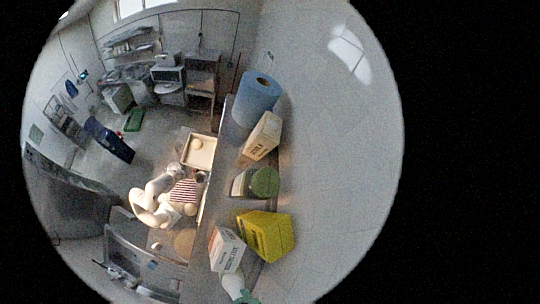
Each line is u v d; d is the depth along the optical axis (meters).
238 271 0.135
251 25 1.025
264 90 0.339
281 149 0.400
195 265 0.212
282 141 0.404
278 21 0.402
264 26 0.717
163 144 1.951
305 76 0.269
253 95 0.359
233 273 0.129
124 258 0.447
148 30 1.099
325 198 0.135
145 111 2.293
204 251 0.248
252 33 1.139
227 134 0.485
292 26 0.271
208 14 0.982
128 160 1.612
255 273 0.182
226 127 0.503
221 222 0.310
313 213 0.150
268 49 0.644
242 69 1.759
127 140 1.905
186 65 1.345
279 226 0.158
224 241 0.175
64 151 1.022
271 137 0.293
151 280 0.296
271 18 0.507
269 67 0.629
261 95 0.341
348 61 0.071
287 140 0.369
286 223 0.160
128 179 1.540
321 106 0.203
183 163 0.875
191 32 1.286
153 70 1.539
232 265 0.136
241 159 0.433
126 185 1.480
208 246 0.260
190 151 0.993
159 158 1.812
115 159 1.670
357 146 0.081
